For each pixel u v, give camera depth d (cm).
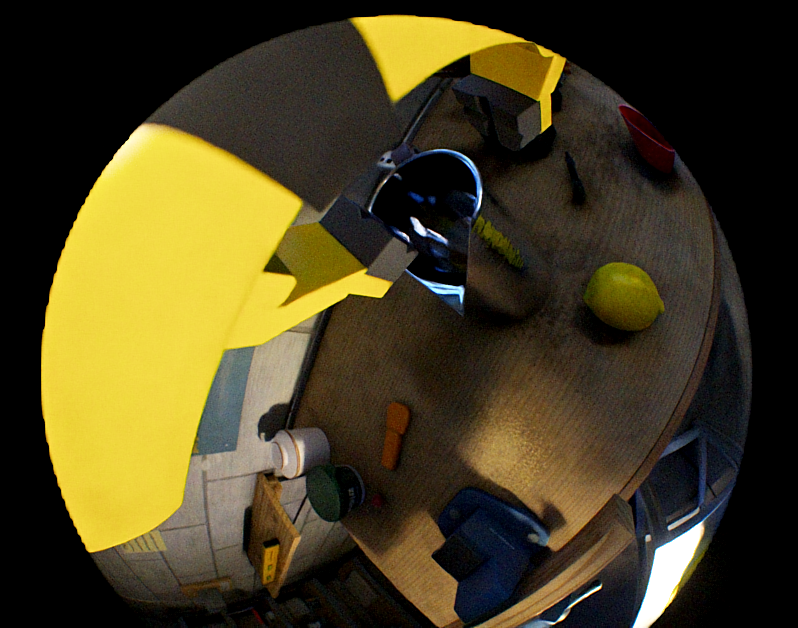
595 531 18.6
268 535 69.8
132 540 42.0
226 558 81.7
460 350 40.3
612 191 23.6
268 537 70.0
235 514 73.0
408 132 44.1
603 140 21.5
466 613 24.6
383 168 37.3
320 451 57.9
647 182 18.8
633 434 24.5
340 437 57.8
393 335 48.5
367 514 52.9
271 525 67.2
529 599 19.5
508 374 35.7
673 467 66.8
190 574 69.4
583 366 29.2
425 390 44.3
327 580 176.6
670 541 22.6
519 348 34.7
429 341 43.8
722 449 28.7
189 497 56.0
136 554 44.1
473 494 36.9
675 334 20.6
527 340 34.0
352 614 157.1
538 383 33.0
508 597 21.6
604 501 26.1
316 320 59.3
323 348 61.5
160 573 55.6
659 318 22.1
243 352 48.5
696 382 18.3
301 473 55.4
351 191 46.0
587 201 26.6
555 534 30.0
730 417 41.9
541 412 32.7
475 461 38.6
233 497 68.7
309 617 140.5
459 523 38.1
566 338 30.6
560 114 24.9
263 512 70.2
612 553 15.2
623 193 22.5
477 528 31.3
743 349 31.8
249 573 101.2
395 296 48.2
